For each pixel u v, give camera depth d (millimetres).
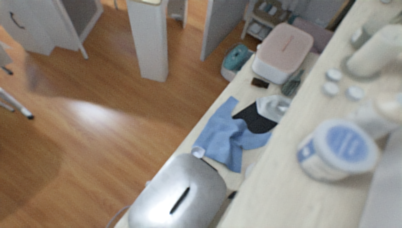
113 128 2062
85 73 2316
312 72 671
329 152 454
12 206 1736
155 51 1965
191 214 830
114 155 1950
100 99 2191
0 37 2446
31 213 1719
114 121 2095
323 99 629
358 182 529
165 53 2070
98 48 2476
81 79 2280
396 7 815
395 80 674
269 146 555
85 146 1971
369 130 502
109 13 2730
